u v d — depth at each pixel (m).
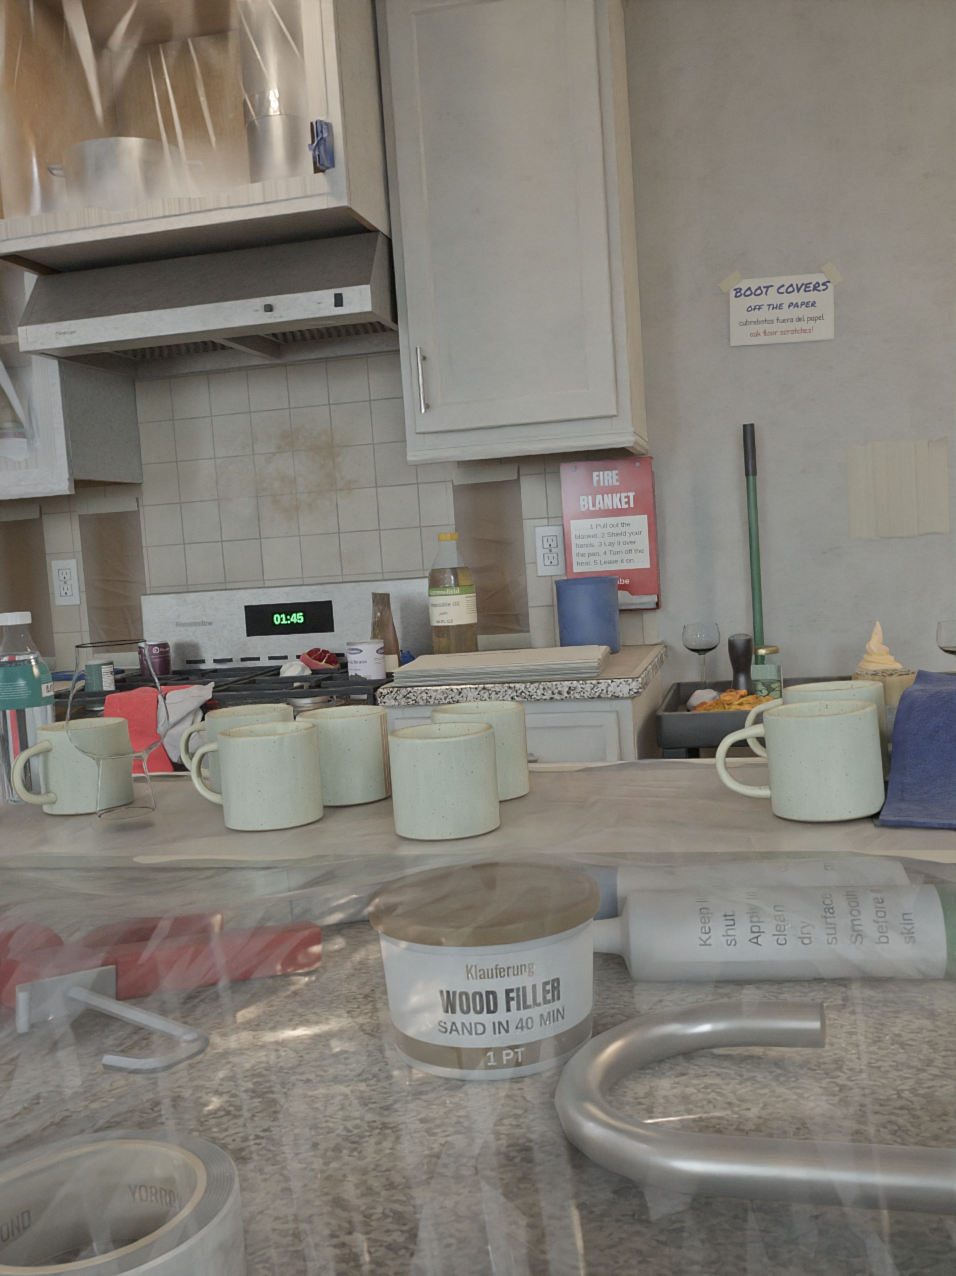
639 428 2.517
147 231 2.293
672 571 2.704
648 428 2.687
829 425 2.601
